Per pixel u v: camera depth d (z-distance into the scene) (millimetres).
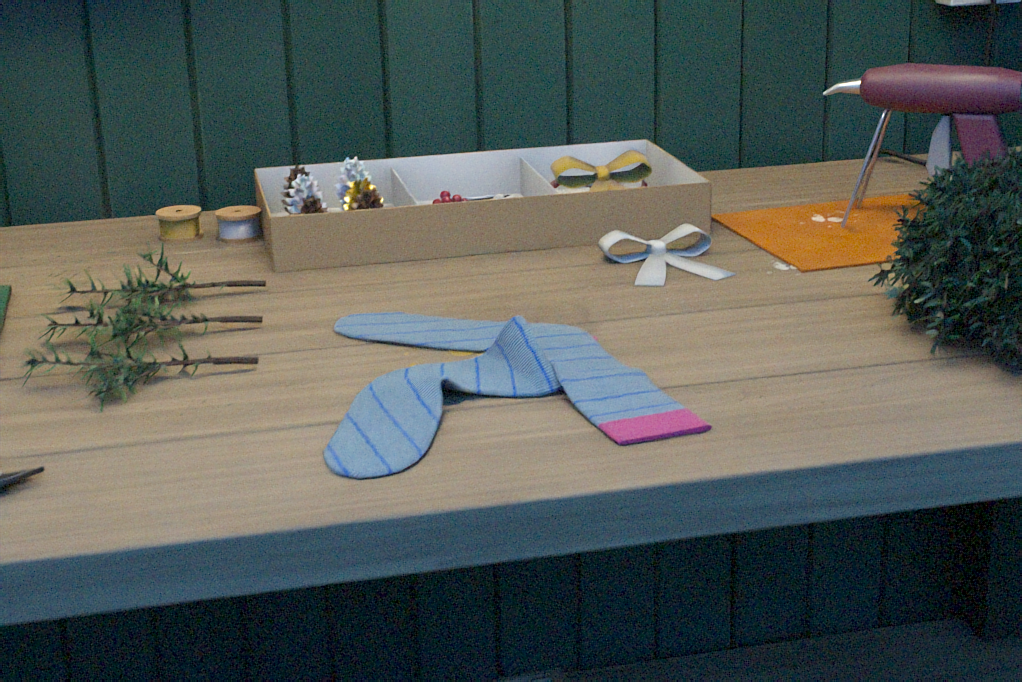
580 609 1909
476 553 934
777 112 1762
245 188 1660
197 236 1501
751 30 1726
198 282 1369
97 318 1215
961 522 1988
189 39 1604
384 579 1837
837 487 974
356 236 1395
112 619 1778
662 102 1730
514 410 1065
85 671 1791
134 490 958
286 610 1823
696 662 1863
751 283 1321
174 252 1464
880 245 1408
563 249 1435
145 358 1185
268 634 1827
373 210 1391
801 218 1503
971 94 1399
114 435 1042
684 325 1223
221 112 1630
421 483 956
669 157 1563
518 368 1106
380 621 1853
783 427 1023
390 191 1593
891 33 1762
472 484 952
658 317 1243
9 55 1567
